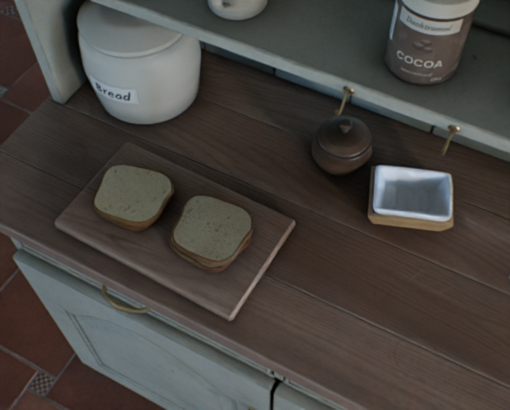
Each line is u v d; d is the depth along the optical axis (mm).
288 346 918
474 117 756
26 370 1832
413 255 996
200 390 1330
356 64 808
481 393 876
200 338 1128
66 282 1215
